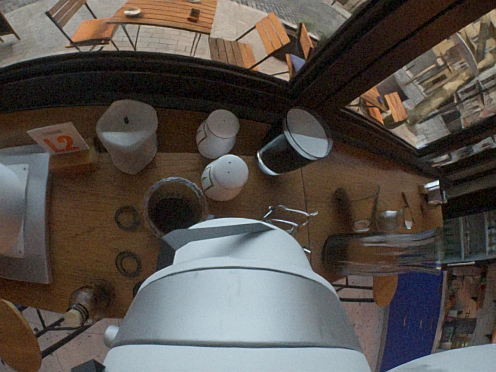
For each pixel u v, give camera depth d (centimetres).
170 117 27.6
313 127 24.7
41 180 16.8
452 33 8.5
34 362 20.7
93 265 19.1
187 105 29.2
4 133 14.8
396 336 158.8
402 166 58.7
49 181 17.9
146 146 20.6
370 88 24.0
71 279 17.3
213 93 26.3
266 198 31.0
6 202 11.1
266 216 28.7
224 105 32.0
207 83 24.1
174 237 5.2
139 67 19.9
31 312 63.5
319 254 32.9
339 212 37.3
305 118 24.5
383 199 46.4
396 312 171.2
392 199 49.1
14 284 12.4
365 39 15.3
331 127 37.1
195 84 24.0
